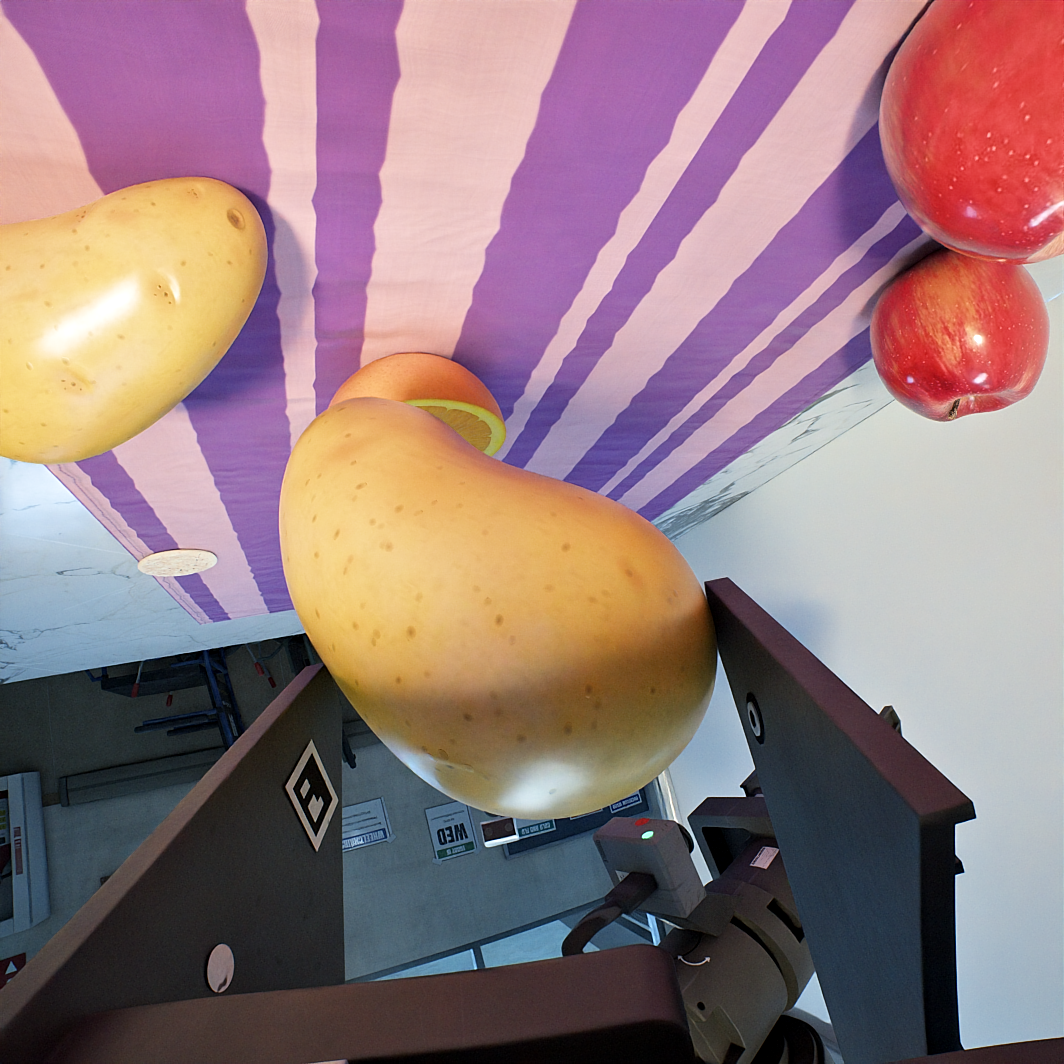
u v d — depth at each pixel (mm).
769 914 240
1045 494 352
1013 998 410
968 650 417
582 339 275
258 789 84
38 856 2494
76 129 126
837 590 532
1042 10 116
